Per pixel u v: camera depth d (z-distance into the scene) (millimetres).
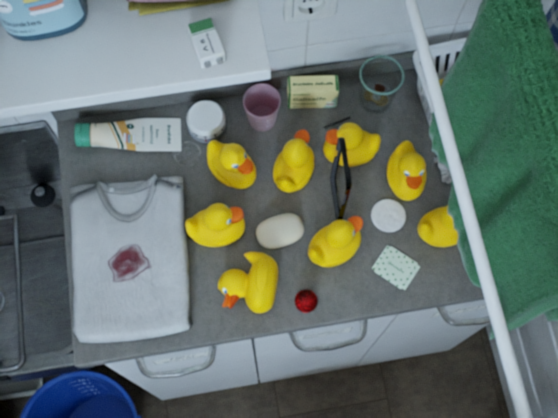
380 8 1080
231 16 735
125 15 735
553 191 570
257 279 1050
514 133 613
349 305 1103
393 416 1918
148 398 1929
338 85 1169
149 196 1145
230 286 1063
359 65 1201
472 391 1942
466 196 548
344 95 1226
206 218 1065
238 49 722
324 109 1216
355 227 1067
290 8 1025
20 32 706
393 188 1139
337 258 1091
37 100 701
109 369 1954
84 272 1092
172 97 1194
